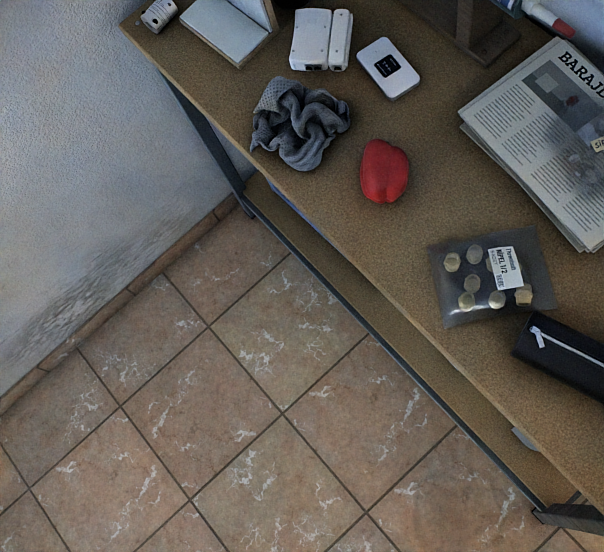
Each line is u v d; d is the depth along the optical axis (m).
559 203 0.967
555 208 0.966
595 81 1.017
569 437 0.900
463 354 0.957
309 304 1.943
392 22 1.152
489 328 0.962
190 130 1.677
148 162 1.652
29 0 1.133
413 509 1.724
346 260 1.785
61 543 1.848
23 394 1.999
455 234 1.015
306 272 1.975
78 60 1.290
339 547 1.726
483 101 1.038
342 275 1.774
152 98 1.503
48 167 1.434
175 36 1.221
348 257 1.043
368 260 1.025
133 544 1.814
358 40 1.152
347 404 1.836
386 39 1.126
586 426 0.900
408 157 1.068
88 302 1.909
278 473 1.809
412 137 1.077
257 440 1.846
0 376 1.868
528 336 0.881
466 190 1.034
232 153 1.877
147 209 1.788
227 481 1.825
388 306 1.727
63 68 1.279
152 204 1.787
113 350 2.001
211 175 1.883
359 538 1.724
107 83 1.381
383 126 1.092
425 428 1.782
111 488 1.872
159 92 1.505
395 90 1.092
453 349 0.962
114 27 1.293
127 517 1.840
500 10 1.072
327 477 1.785
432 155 1.062
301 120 1.073
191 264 2.046
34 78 1.250
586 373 0.859
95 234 1.710
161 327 1.998
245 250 2.030
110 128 1.479
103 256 1.801
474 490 1.714
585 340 0.875
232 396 1.896
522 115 1.020
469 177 1.040
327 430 1.823
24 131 1.321
